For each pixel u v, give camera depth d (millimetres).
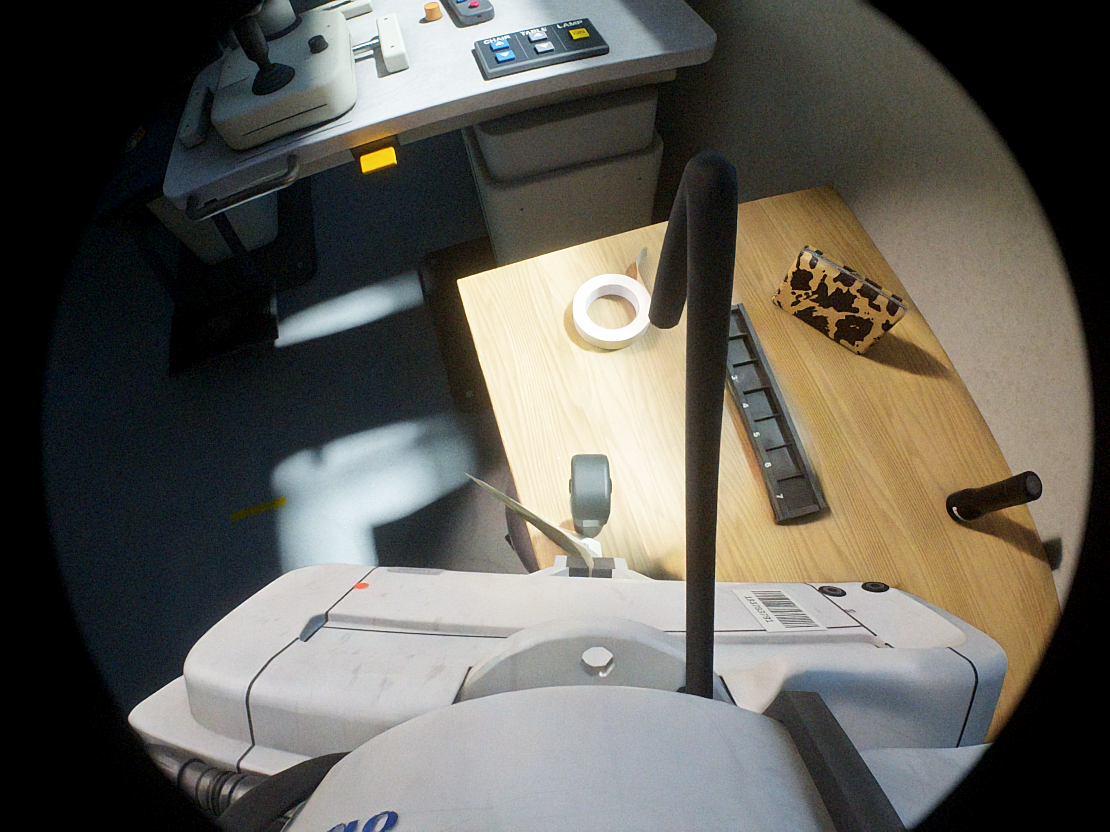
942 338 527
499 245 956
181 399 1374
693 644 69
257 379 1383
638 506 469
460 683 87
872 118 508
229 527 1229
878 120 500
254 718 80
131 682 1083
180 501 1260
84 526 1243
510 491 666
